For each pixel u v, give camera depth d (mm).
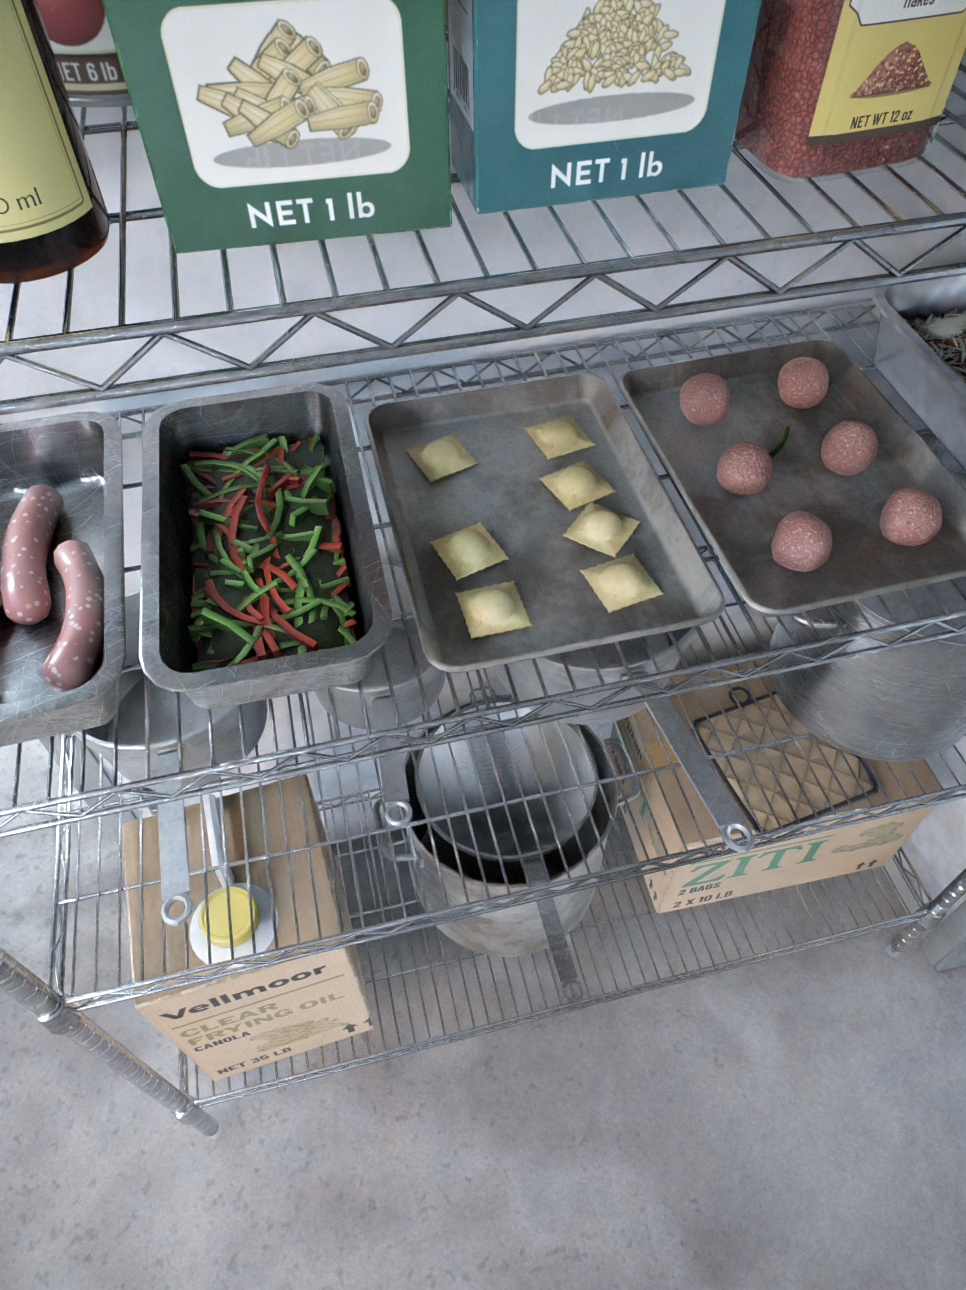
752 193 887
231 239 401
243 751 636
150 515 693
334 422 771
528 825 1392
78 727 632
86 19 471
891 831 1350
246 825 1126
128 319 832
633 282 932
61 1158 1389
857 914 1627
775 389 895
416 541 764
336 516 780
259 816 1134
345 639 669
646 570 742
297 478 767
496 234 855
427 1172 1376
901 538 739
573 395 881
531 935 1316
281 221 399
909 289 878
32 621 695
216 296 836
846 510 786
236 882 1079
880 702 962
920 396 844
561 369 966
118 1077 1461
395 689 989
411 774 1317
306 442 812
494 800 1402
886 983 1550
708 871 1321
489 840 1405
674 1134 1407
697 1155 1389
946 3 391
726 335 1014
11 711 580
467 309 909
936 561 748
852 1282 1288
